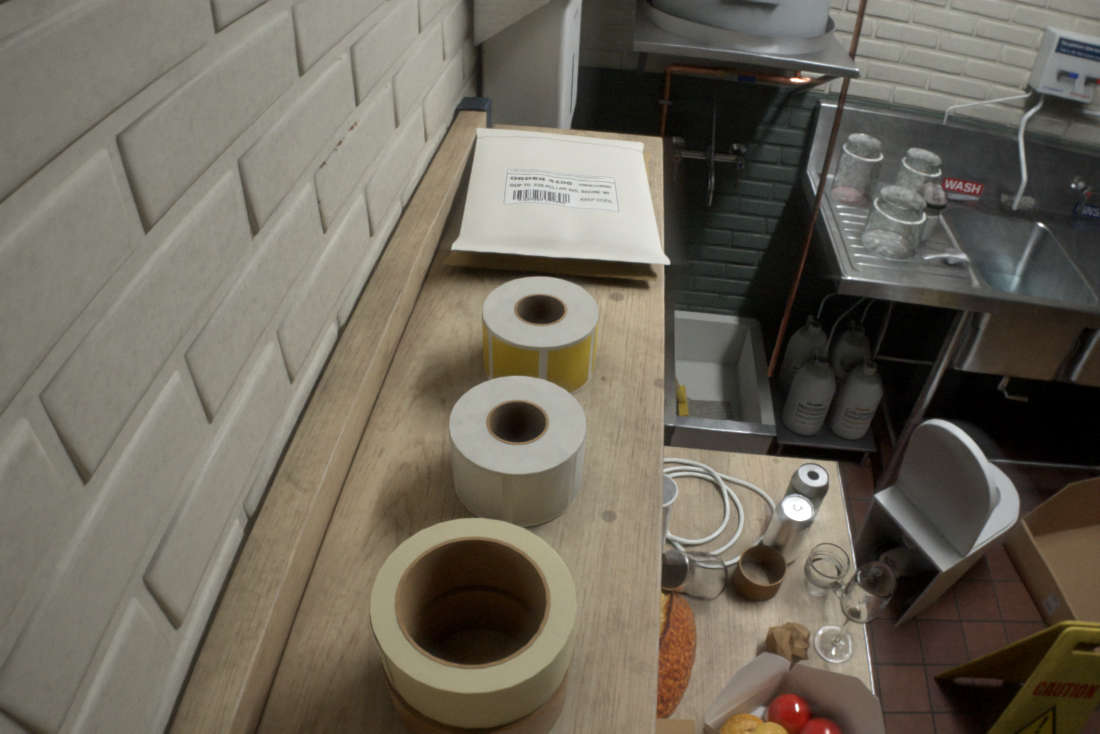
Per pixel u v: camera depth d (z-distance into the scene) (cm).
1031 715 156.1
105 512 32.8
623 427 61.5
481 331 69.9
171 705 39.0
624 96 230.9
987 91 210.8
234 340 45.7
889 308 235.2
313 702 43.0
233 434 46.3
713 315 281.9
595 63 224.4
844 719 94.2
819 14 167.0
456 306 72.6
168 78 34.5
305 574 49.4
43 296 27.0
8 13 22.8
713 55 166.6
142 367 35.3
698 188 249.4
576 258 76.6
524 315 65.2
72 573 30.1
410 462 57.9
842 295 270.4
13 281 25.1
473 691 34.7
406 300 70.0
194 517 41.7
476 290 74.6
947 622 212.2
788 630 108.3
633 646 47.0
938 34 201.7
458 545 41.6
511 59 108.2
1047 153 214.9
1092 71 191.0
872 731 89.9
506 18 100.4
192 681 39.7
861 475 257.6
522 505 51.9
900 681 198.0
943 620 213.0
